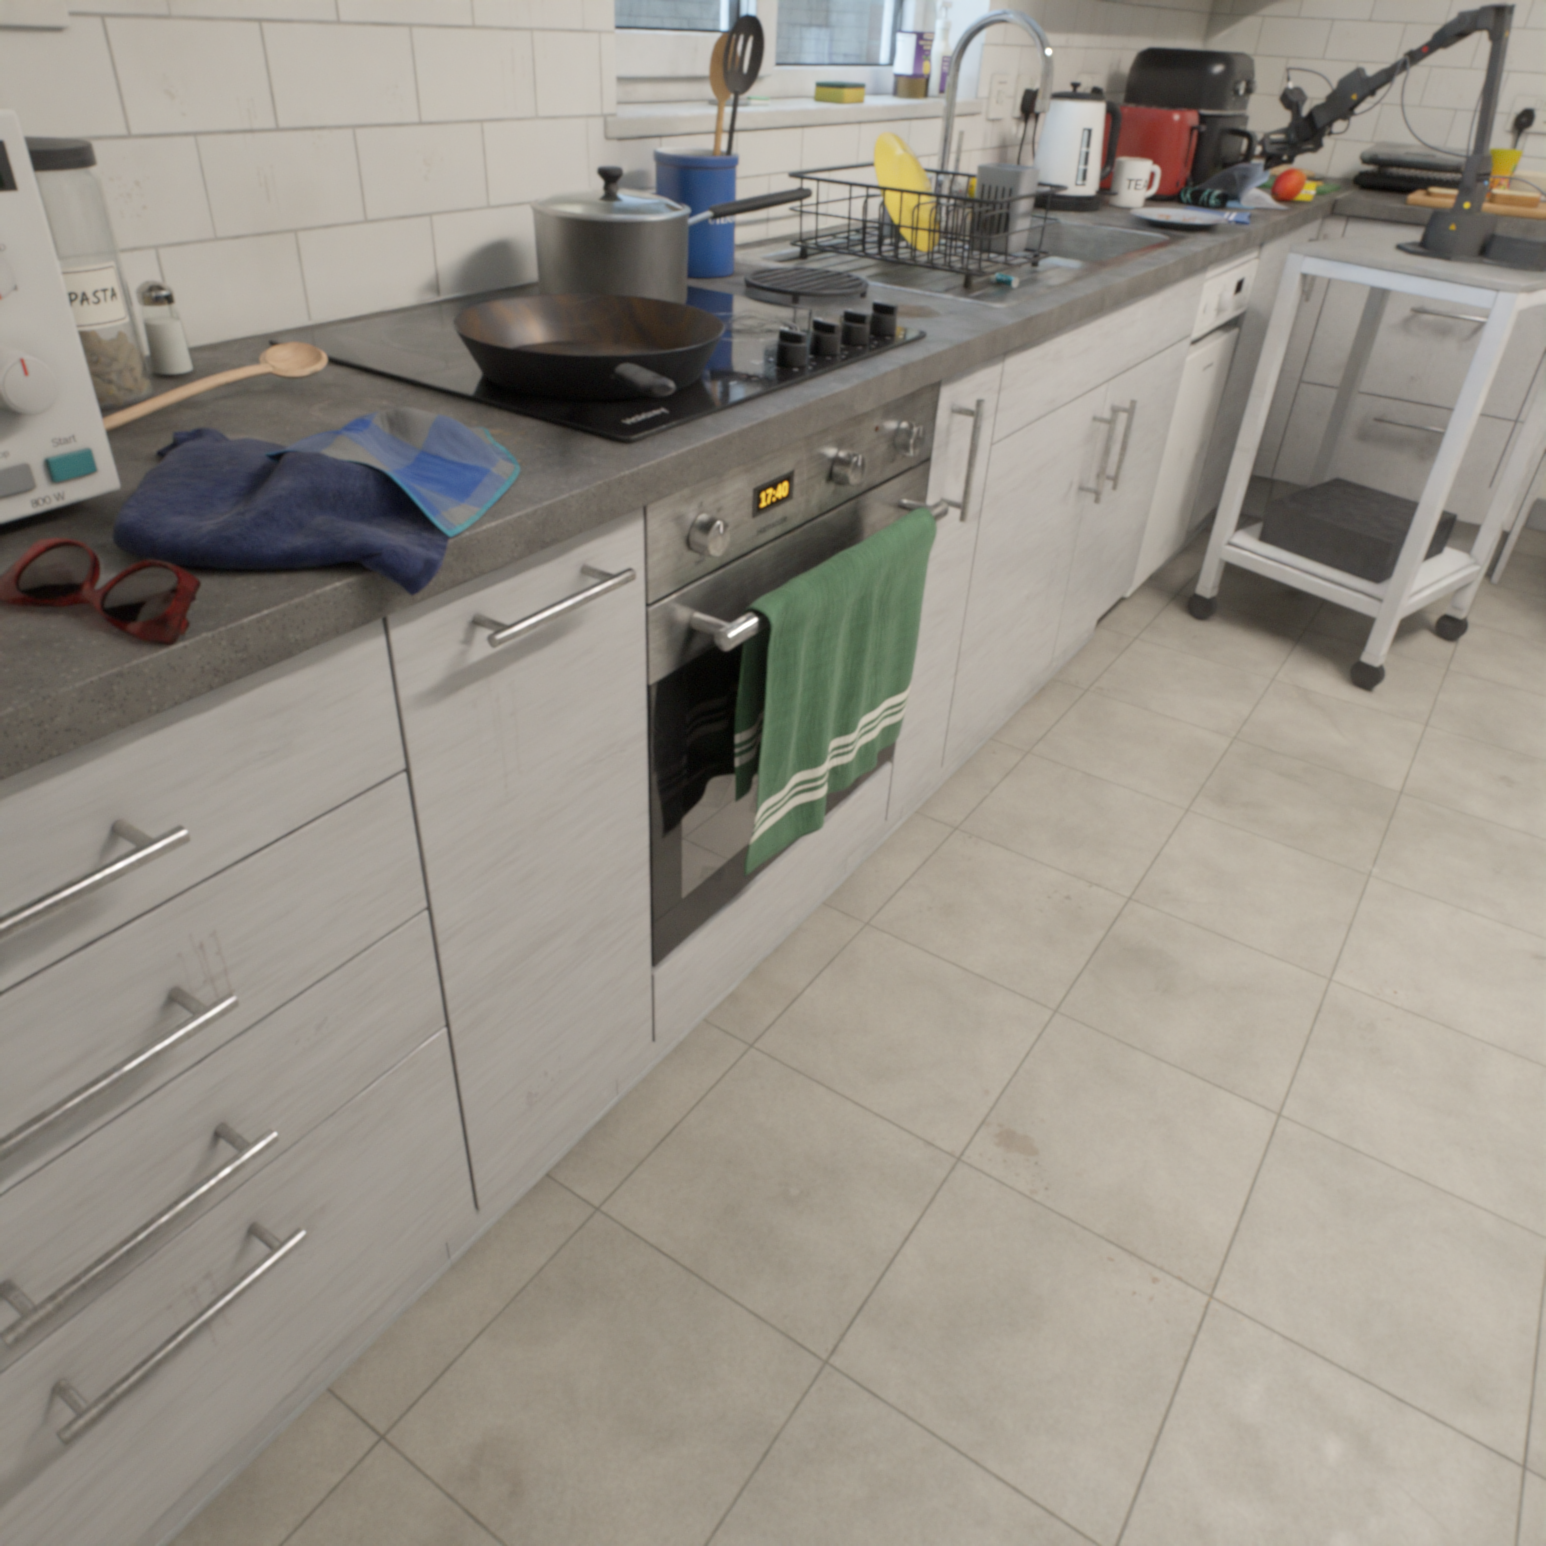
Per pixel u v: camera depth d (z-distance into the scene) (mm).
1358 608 2599
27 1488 839
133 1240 789
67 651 671
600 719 1106
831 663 1321
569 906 1173
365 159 1341
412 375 1169
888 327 1413
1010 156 2718
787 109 1954
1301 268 2457
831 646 1308
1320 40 3387
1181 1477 1184
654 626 1129
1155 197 2757
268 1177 939
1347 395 2888
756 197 1514
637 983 1351
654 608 1118
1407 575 2491
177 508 785
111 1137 794
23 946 691
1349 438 3276
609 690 1102
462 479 906
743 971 1755
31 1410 817
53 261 757
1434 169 3061
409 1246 1143
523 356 1083
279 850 831
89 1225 804
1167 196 2755
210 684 712
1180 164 2734
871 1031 1684
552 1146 1447
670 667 1178
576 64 1551
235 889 810
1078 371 1894
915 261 1768
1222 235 2339
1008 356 1630
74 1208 788
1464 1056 1701
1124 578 2626
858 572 1311
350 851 890
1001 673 2105
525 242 1583
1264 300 2841
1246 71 2902
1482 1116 1607
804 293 1568
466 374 1182
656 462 1007
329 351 1231
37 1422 826
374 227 1381
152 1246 860
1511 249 2318
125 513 768
